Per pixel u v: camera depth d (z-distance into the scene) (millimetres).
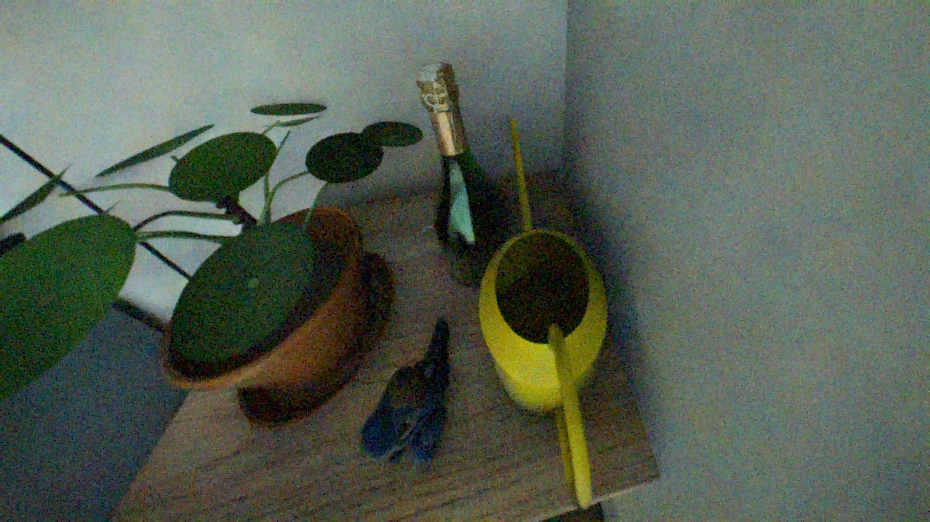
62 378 421
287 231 170
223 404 264
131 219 420
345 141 235
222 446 241
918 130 72
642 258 242
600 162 317
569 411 139
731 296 144
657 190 203
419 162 461
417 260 371
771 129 111
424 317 315
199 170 159
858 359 92
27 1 270
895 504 87
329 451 236
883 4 75
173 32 305
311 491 219
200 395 270
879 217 82
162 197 410
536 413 243
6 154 340
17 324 111
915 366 78
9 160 345
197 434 248
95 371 453
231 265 153
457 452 232
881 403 87
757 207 122
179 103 345
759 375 133
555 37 388
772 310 121
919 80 70
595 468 221
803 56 96
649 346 251
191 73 330
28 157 312
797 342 112
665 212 196
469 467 225
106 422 458
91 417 443
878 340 86
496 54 386
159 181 396
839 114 88
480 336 297
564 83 431
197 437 247
